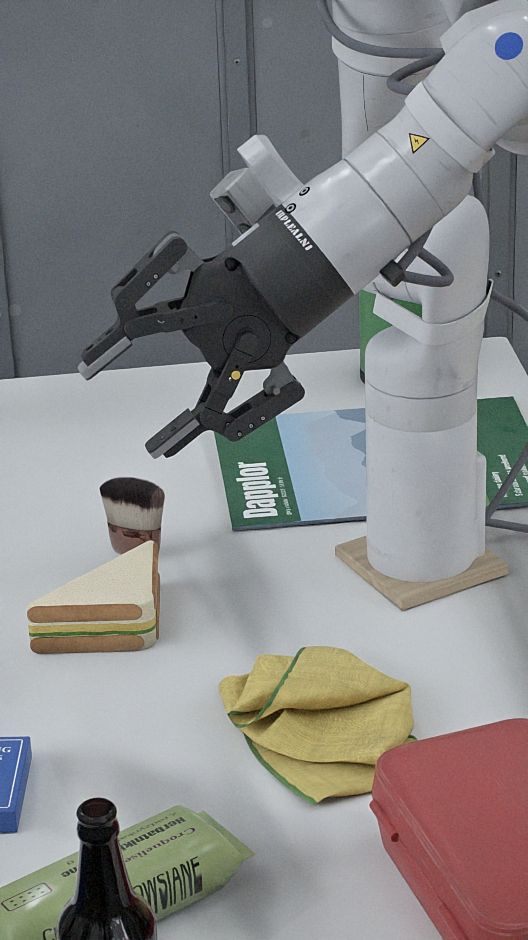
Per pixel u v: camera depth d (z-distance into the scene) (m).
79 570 1.861
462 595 1.805
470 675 1.700
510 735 1.501
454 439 1.747
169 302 1.387
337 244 1.346
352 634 1.758
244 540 1.897
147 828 1.458
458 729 1.637
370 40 1.575
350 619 1.778
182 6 2.350
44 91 2.375
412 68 1.422
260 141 1.367
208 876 1.451
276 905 1.464
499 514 1.922
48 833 1.542
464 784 1.454
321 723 1.633
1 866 1.511
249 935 1.438
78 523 1.933
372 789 1.495
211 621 1.782
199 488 1.983
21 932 1.375
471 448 1.769
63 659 1.740
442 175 1.348
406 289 1.683
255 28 2.373
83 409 2.133
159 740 1.637
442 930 1.417
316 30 2.383
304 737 1.617
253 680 1.650
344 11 1.578
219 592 1.822
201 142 2.426
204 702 1.680
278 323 1.380
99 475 2.011
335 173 1.360
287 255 1.347
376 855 1.508
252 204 1.468
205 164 2.439
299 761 1.603
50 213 2.443
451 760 1.478
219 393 1.384
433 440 1.740
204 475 2.005
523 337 2.595
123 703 1.682
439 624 1.767
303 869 1.497
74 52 2.359
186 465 2.023
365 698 1.648
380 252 1.357
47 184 2.426
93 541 1.904
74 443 2.070
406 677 1.701
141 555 1.792
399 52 1.470
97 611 1.726
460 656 1.724
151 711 1.671
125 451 2.052
